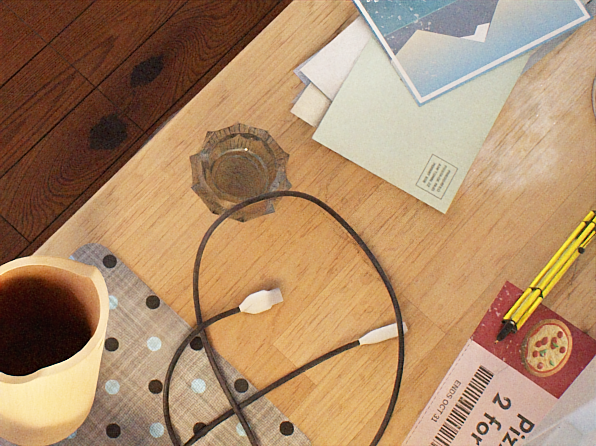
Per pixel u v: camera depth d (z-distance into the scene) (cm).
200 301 107.5
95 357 88.0
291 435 104.2
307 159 111.8
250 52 114.6
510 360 107.0
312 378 105.9
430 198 109.7
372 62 113.3
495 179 112.0
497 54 113.9
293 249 109.2
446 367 106.7
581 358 107.3
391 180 110.1
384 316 107.8
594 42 116.5
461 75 113.1
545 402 106.1
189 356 105.8
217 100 113.1
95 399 104.4
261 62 114.4
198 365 105.6
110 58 197.0
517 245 110.2
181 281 107.9
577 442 50.7
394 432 104.9
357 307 107.9
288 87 113.8
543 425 54.2
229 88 113.5
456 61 113.5
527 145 113.1
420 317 107.9
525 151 112.9
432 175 110.3
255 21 200.0
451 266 109.4
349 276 108.7
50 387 86.9
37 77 195.5
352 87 112.5
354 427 104.8
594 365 55.0
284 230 109.7
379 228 110.1
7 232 187.8
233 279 108.2
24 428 97.4
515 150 112.9
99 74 196.1
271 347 106.6
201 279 108.1
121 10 199.5
